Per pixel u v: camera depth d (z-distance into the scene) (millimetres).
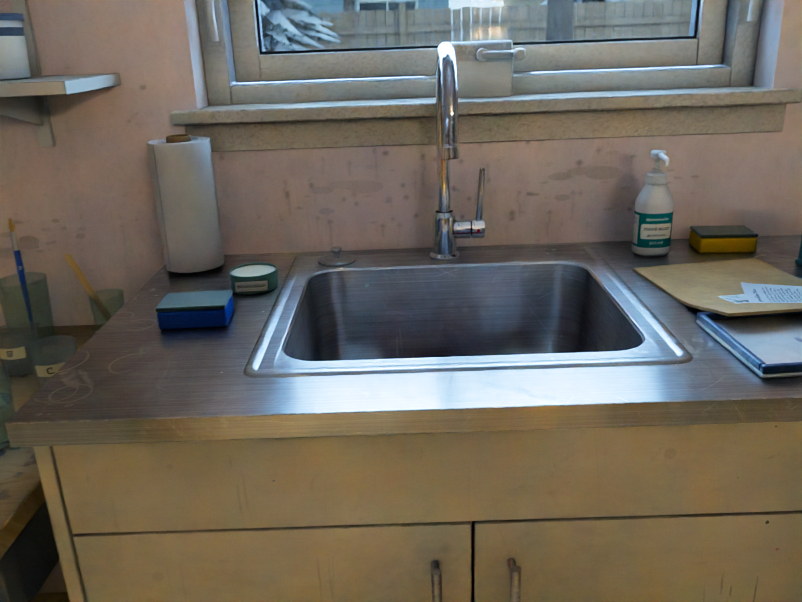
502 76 1291
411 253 1318
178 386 848
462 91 1300
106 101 1270
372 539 880
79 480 850
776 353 861
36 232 1349
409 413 777
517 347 1286
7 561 865
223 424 781
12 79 1111
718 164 1312
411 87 1332
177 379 865
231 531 876
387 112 1249
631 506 866
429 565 894
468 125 1280
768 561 894
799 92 1241
